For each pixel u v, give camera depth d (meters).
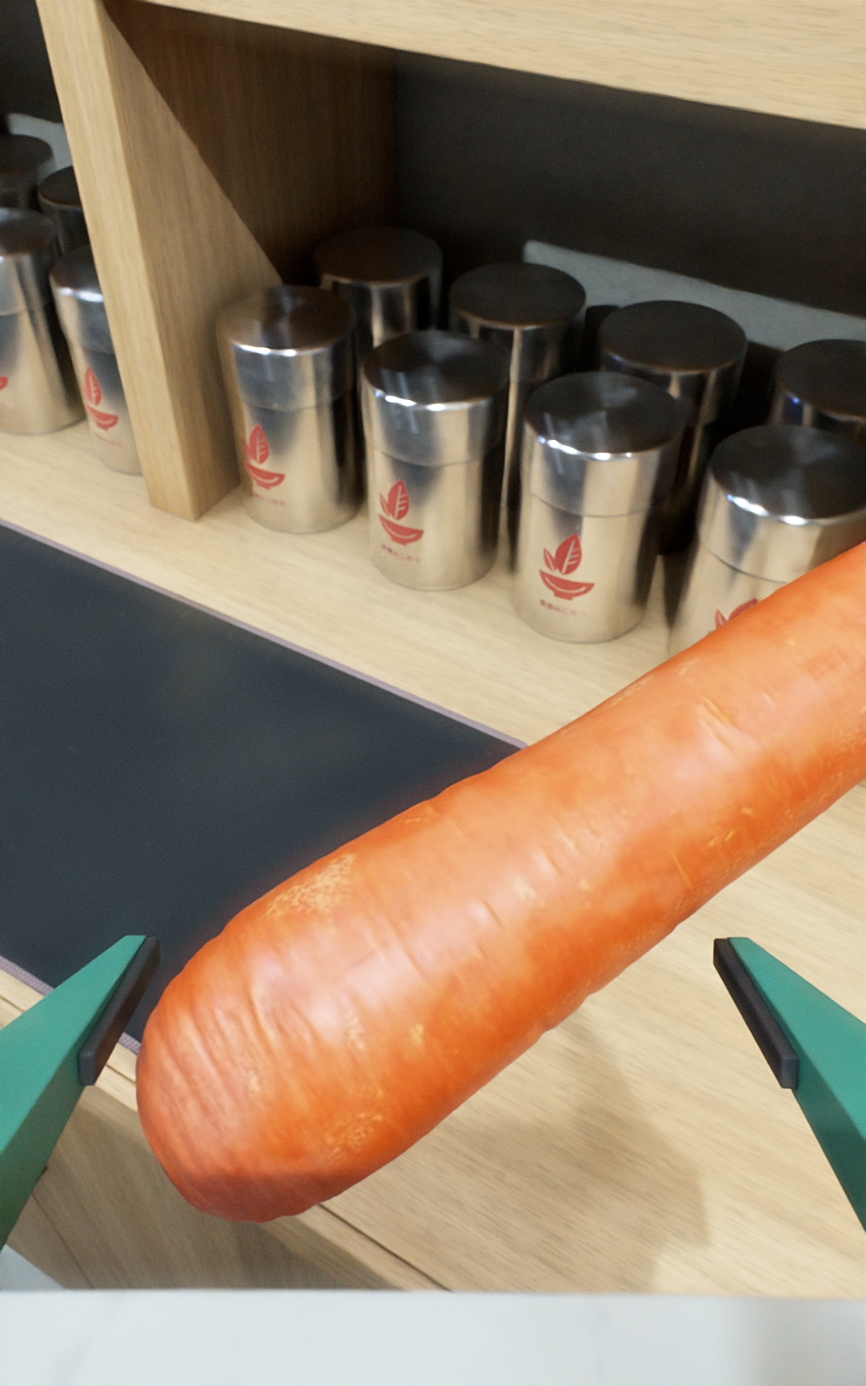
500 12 0.336
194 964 0.146
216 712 0.476
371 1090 0.135
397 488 0.499
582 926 0.142
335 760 0.456
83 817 0.437
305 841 0.427
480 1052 0.140
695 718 0.150
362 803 0.440
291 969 0.137
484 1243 0.328
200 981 0.142
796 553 0.414
